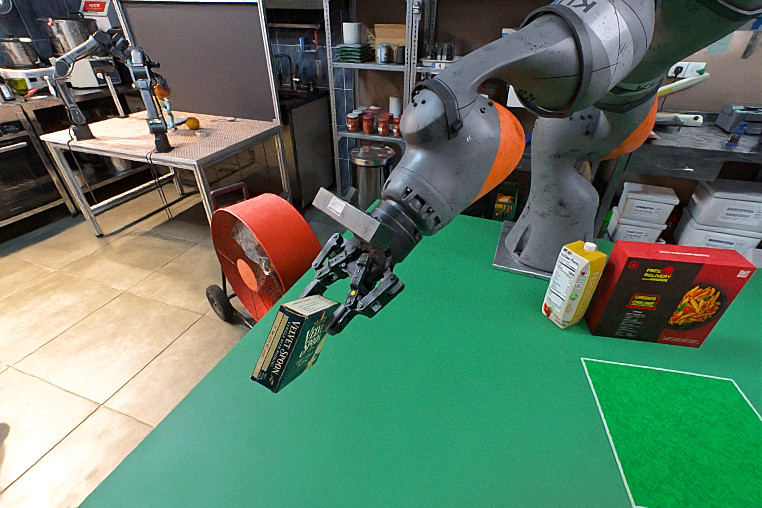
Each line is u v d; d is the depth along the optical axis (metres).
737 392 0.689
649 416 0.645
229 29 2.443
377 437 0.610
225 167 3.202
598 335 0.804
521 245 1.029
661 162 1.985
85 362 1.787
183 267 2.445
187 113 2.895
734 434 0.621
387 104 3.023
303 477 0.557
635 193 2.200
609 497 0.539
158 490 0.542
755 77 2.192
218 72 2.639
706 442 0.608
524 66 0.427
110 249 2.619
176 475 0.559
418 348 0.770
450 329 0.817
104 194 3.386
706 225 2.144
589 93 0.448
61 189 2.877
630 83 0.631
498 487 0.548
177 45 2.636
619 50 0.425
